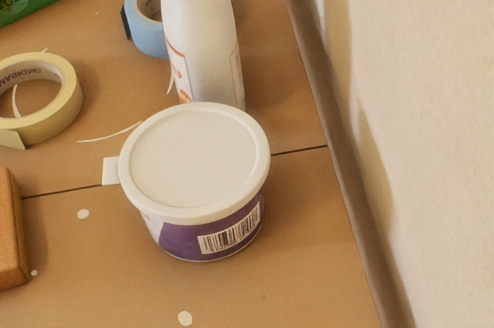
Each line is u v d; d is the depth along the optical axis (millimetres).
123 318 538
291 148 628
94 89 700
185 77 586
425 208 438
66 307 549
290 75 686
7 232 565
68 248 583
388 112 492
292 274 548
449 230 396
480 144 325
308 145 628
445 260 414
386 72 477
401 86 445
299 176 608
